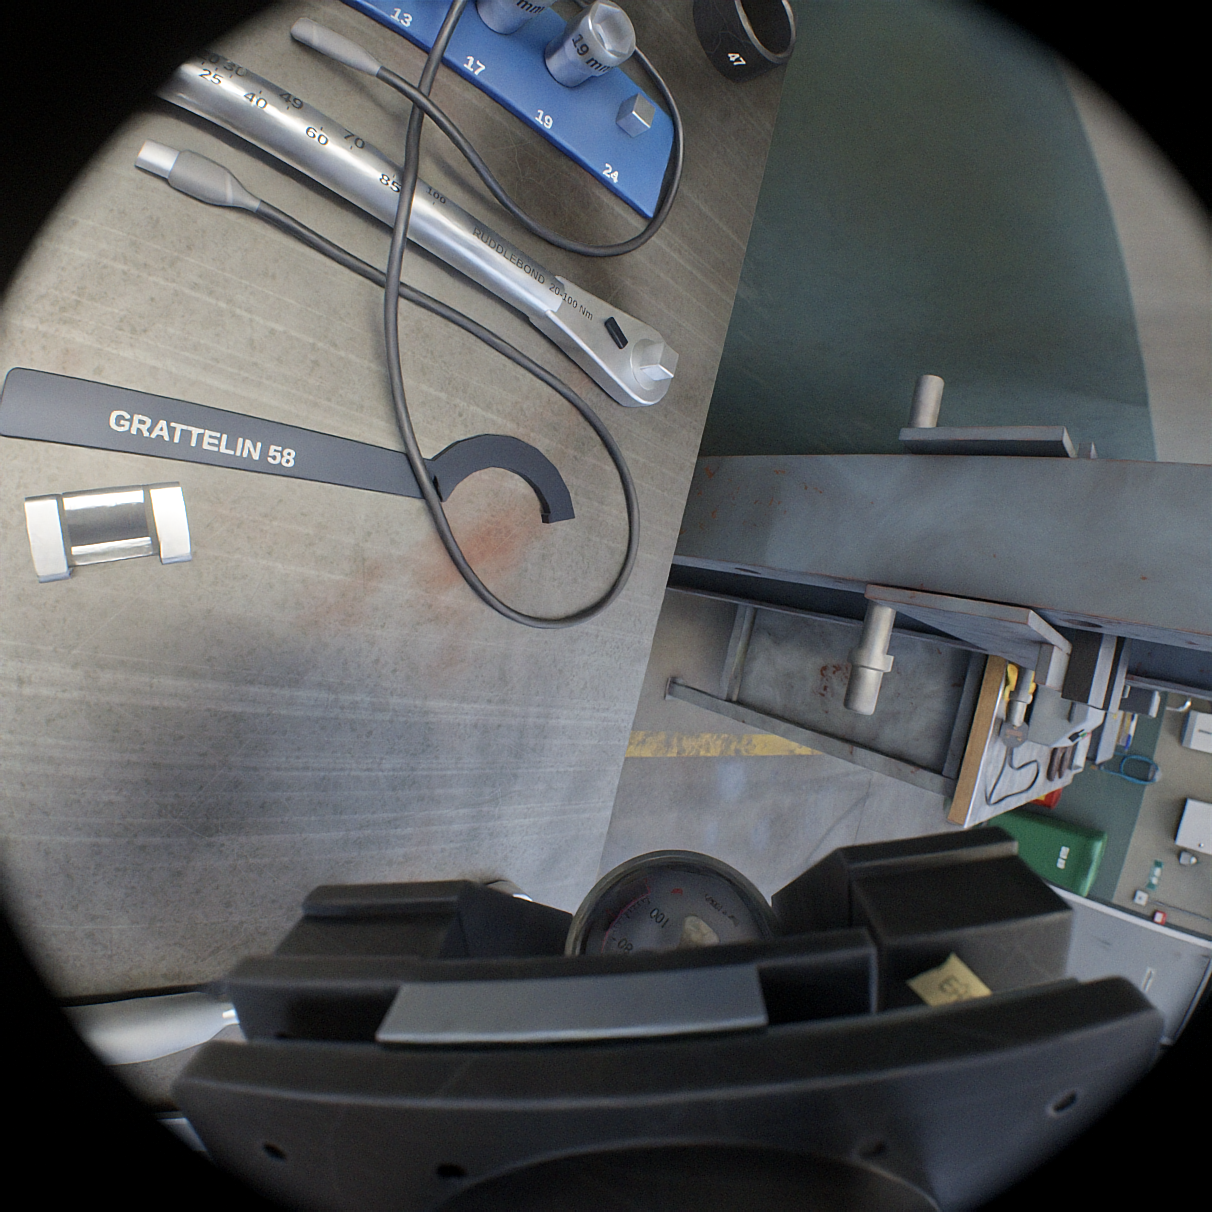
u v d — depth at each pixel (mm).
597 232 287
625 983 63
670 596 1701
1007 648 571
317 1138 51
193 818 208
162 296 177
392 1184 51
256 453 201
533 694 307
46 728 172
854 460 475
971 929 68
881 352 849
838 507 478
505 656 292
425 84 200
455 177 235
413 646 259
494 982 65
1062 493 365
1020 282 604
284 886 235
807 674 1507
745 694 1625
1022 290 616
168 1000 197
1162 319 573
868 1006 64
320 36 178
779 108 470
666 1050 54
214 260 185
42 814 173
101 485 175
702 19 299
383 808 261
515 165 252
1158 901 4186
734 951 66
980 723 1145
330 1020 67
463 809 290
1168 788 4314
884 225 583
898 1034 51
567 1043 57
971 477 408
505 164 249
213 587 203
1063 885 4298
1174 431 798
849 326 802
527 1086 51
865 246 626
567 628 315
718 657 1899
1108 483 346
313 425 218
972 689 1196
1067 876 4283
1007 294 632
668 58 297
